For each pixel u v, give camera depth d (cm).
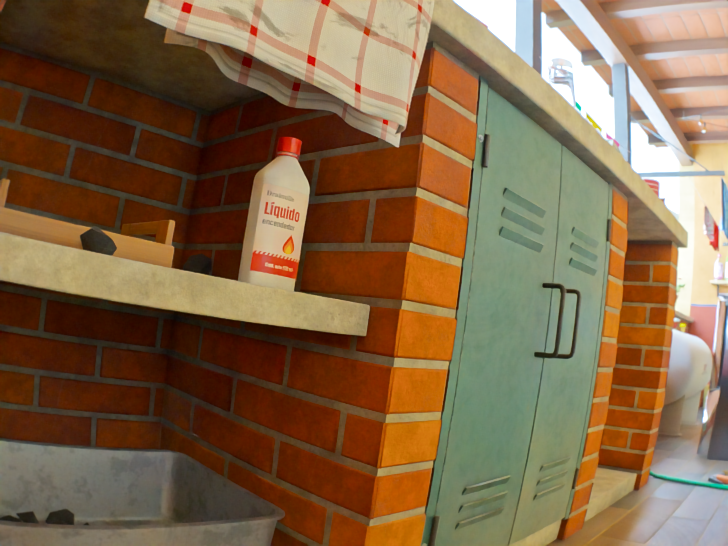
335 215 79.8
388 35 50.4
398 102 50.0
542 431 98.8
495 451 86.7
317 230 81.9
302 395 78.4
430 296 72.6
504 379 87.4
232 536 62.7
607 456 169.0
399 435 69.1
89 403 94.3
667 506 136.8
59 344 90.4
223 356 92.7
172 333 106.6
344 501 69.2
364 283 73.8
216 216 102.1
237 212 97.4
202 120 111.6
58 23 73.5
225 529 61.9
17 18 70.2
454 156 76.6
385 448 67.3
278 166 71.9
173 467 87.6
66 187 91.2
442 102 74.5
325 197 82.5
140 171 102.1
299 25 42.8
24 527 42.7
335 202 80.6
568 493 111.6
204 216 105.3
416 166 71.3
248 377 87.6
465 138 77.9
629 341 172.7
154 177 104.3
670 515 127.3
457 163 76.8
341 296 76.6
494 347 84.8
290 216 72.6
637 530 117.0
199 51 84.3
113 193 98.5
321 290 79.2
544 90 89.8
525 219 89.9
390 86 49.8
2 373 81.6
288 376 80.7
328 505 71.2
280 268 71.6
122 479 80.9
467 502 81.6
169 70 92.7
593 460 120.3
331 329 67.4
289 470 77.2
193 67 91.0
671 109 449.3
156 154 104.6
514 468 91.8
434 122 72.9
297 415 77.8
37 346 87.1
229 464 87.2
